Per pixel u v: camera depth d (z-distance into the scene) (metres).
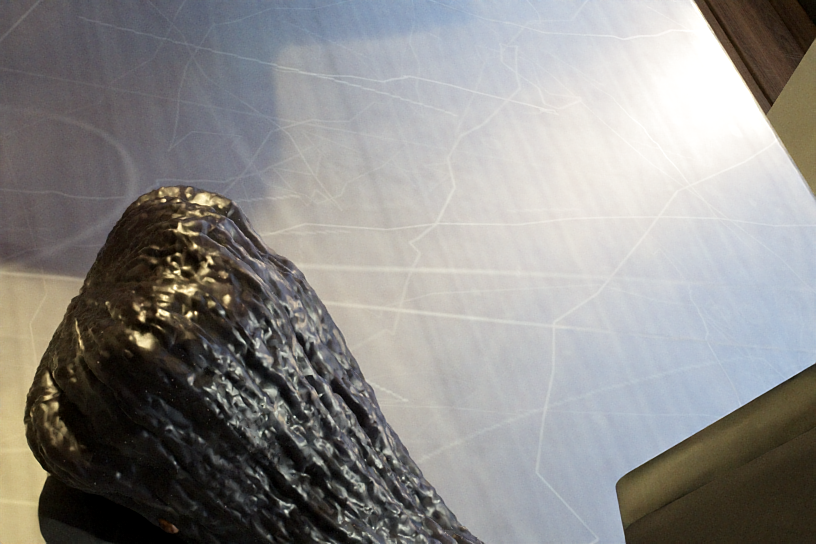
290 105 0.186
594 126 0.209
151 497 0.126
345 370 0.134
